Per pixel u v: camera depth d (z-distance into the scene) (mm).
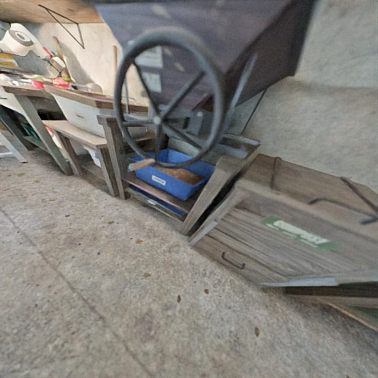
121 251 728
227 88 364
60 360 417
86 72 1071
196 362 463
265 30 226
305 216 351
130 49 291
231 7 219
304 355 526
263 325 579
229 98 446
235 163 367
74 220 832
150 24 293
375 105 477
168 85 394
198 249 801
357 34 415
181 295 614
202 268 733
